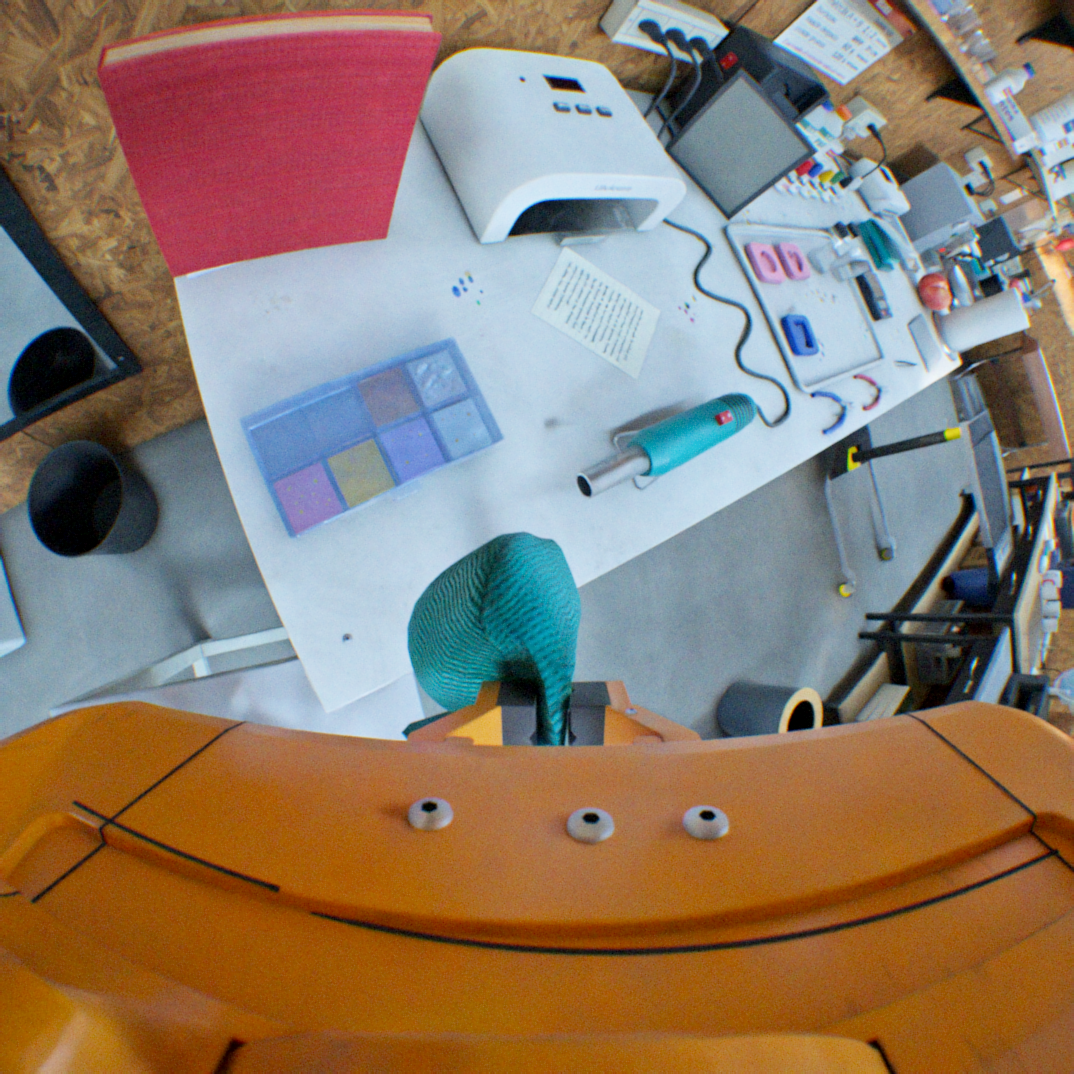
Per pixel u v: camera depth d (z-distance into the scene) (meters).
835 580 1.960
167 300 0.587
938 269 0.994
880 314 0.697
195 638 1.003
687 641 1.573
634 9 0.345
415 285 0.380
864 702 1.798
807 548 1.886
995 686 1.236
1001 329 0.744
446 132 0.363
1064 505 1.894
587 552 0.421
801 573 1.855
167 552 0.993
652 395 0.468
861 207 0.802
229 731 0.072
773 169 0.462
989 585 2.084
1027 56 0.369
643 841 0.051
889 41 0.415
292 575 0.324
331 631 0.332
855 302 0.686
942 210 0.837
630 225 0.473
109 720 0.067
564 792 0.061
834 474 1.869
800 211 0.662
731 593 1.674
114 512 0.937
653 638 1.518
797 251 0.603
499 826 0.054
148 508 0.907
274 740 0.071
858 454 1.900
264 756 0.066
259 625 1.072
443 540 0.372
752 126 0.432
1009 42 0.346
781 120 0.403
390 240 0.374
